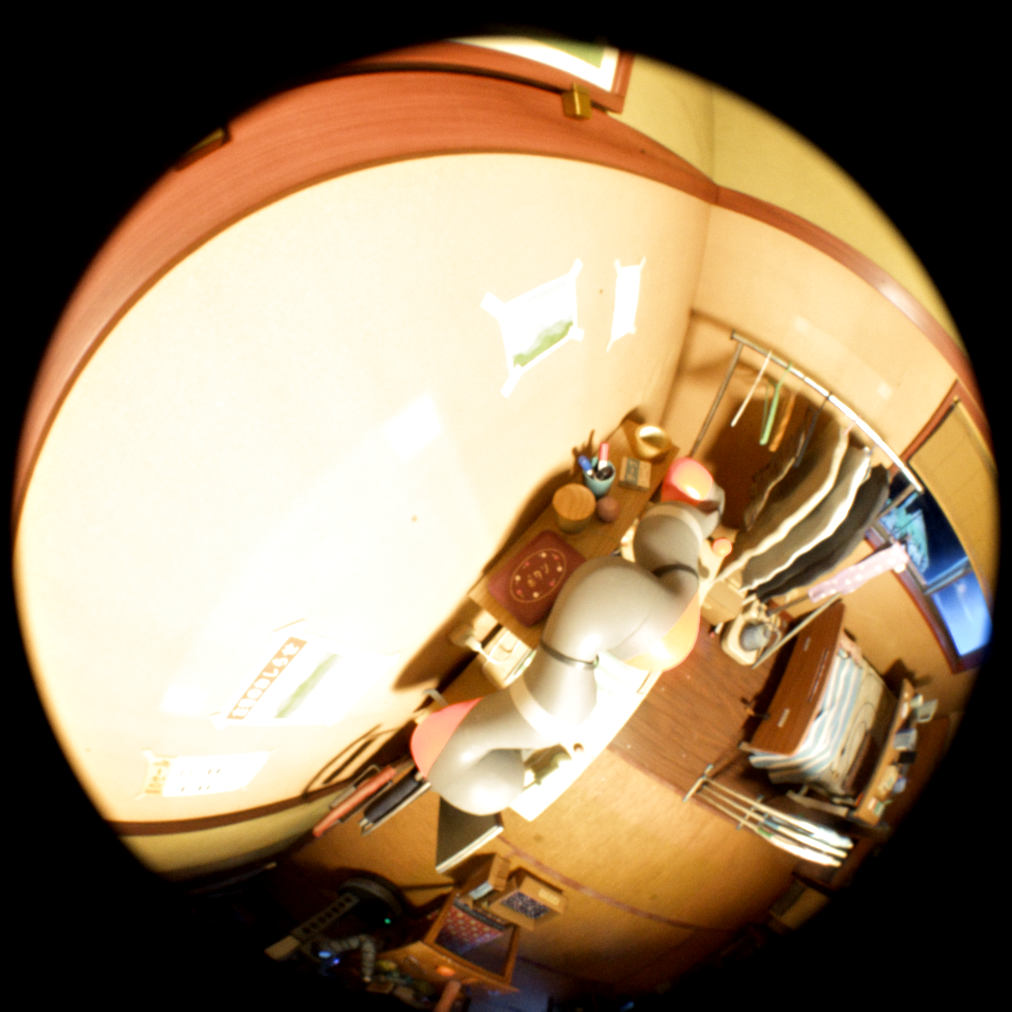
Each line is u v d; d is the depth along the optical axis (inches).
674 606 14.53
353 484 10.09
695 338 33.29
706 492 22.42
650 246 13.79
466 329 9.63
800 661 40.13
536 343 12.88
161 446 3.80
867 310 8.99
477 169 4.72
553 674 15.24
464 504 16.76
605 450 23.60
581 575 16.19
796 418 28.60
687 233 15.88
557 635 15.79
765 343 25.16
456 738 16.31
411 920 28.12
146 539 4.17
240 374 4.84
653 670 14.82
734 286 22.43
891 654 24.97
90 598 2.38
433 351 9.27
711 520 20.65
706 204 14.24
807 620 36.05
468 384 11.59
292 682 12.37
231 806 10.80
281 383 5.95
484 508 18.77
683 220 13.96
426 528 15.25
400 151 2.76
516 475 19.50
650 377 30.57
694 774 43.87
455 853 22.82
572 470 27.25
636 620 14.13
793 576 28.86
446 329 9.02
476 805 14.50
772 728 35.31
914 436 11.14
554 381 16.27
